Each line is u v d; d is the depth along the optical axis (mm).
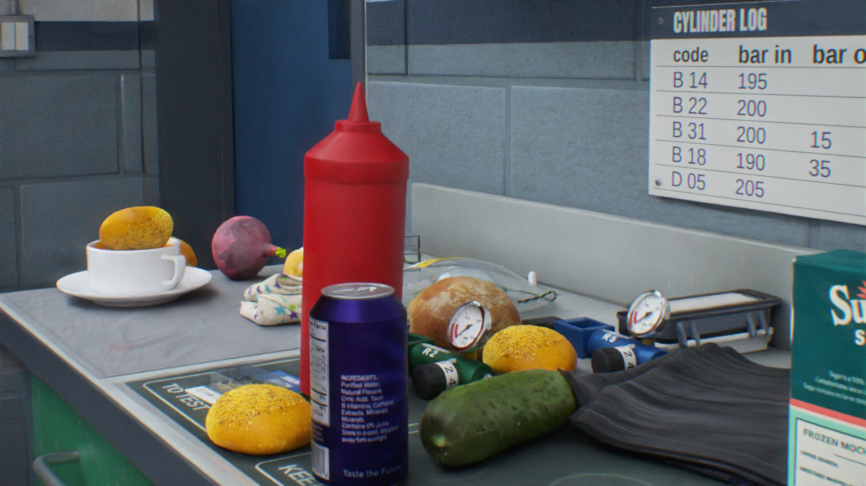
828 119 1000
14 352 1185
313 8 2153
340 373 687
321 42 2135
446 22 1508
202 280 1275
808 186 1023
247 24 2413
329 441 696
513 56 1390
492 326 1008
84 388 967
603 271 1228
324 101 2140
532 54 1358
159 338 1090
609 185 1257
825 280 482
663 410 810
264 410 771
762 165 1065
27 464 2503
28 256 2462
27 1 2412
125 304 1223
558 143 1327
